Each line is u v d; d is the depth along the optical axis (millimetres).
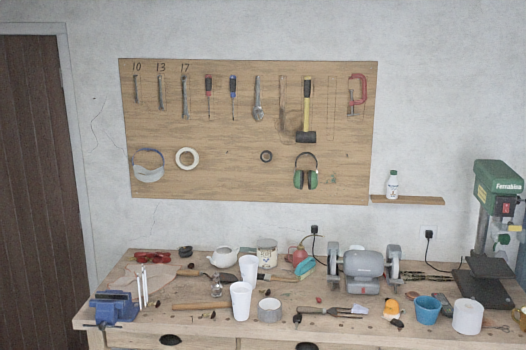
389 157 2499
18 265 2894
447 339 2038
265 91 2431
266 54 2394
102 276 2865
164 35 2409
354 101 2372
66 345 3043
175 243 2757
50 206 2756
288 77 2400
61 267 2873
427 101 2397
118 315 2159
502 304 2223
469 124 2414
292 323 2132
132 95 2498
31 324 3017
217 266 2554
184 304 2218
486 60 2317
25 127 2624
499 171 2149
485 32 2279
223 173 2585
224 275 2468
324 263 2616
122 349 3011
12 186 2738
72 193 2720
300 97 2425
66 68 2490
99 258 2829
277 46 2378
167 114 2512
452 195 2532
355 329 2096
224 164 2569
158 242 2765
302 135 2415
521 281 2535
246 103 2458
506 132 2410
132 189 2659
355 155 2492
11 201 2768
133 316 2160
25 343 3065
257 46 2386
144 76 2462
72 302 2941
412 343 2053
